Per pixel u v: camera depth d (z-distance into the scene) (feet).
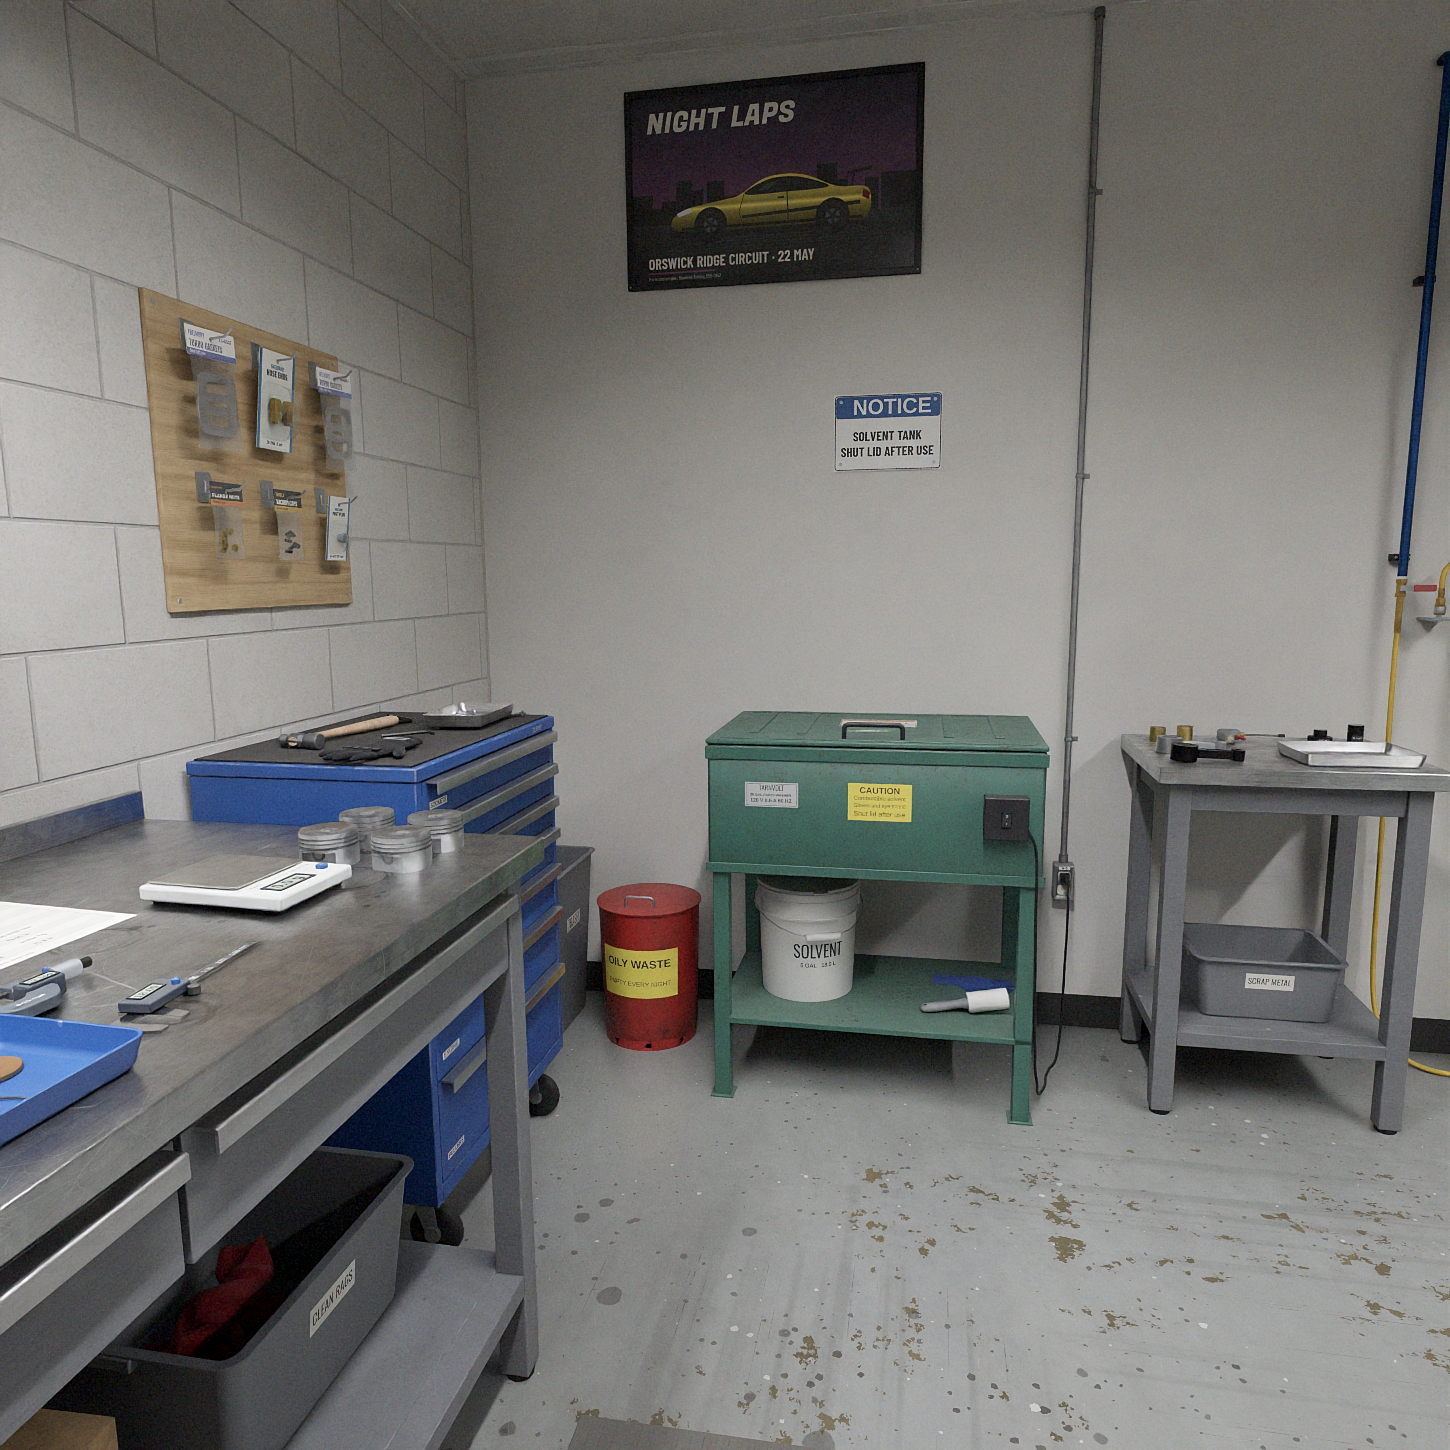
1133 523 9.154
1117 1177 7.462
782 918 8.769
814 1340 5.903
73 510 5.417
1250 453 8.886
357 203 8.004
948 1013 8.599
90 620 5.543
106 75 5.569
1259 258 8.649
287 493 6.893
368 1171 5.359
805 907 8.690
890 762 7.928
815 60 9.089
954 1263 6.550
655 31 8.894
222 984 3.450
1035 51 8.742
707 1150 7.855
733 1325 6.026
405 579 8.865
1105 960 9.786
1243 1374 5.628
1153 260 8.807
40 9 5.153
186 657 6.267
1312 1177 7.443
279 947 3.789
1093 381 9.042
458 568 9.857
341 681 7.930
